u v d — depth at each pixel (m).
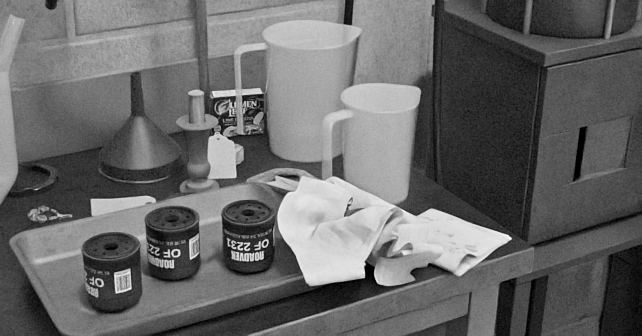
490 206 1.797
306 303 1.255
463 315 1.417
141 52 1.657
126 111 1.653
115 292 1.205
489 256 1.366
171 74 1.670
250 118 1.699
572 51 1.613
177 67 1.670
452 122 1.845
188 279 1.296
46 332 1.188
